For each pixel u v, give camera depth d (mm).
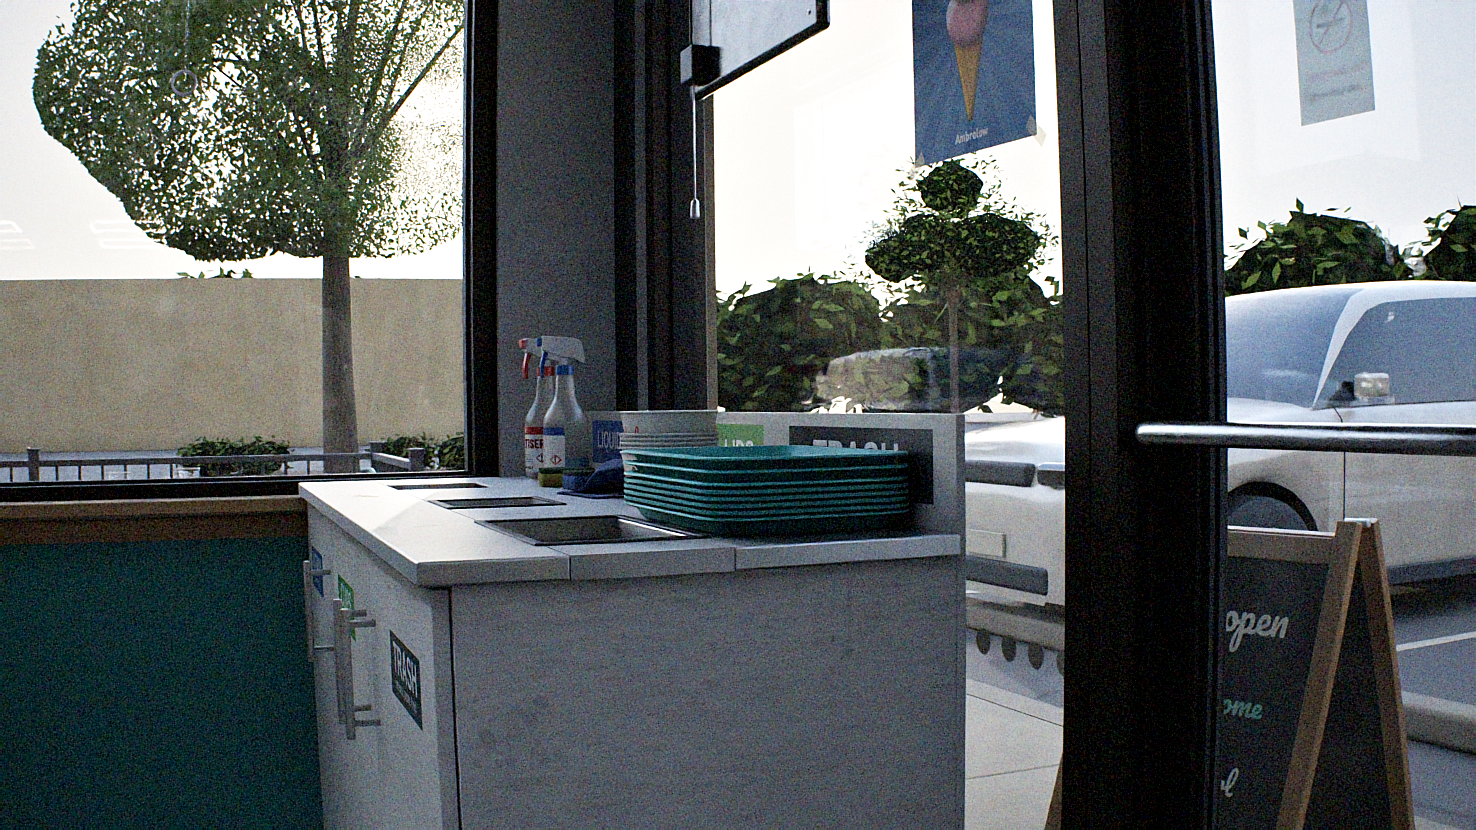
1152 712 1468
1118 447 1460
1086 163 1496
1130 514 1466
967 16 1791
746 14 2204
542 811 1384
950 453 1568
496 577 1355
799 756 1489
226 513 2713
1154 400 1462
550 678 1386
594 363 3000
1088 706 1511
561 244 2970
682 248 2853
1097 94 1472
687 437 1981
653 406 2857
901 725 1535
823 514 1564
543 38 2947
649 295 2868
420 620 1412
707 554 1437
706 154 2932
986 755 4285
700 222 2875
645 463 1732
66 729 2586
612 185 3010
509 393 2931
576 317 2984
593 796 1404
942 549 1540
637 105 2874
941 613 1552
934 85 1876
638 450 1837
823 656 1499
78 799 2593
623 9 2940
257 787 2734
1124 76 1461
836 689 1505
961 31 1806
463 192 2968
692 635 1443
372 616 1781
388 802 1725
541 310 2955
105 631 2619
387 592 1637
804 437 1925
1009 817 3618
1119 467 1460
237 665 2720
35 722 2562
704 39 2379
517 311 2936
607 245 3008
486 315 2932
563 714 1392
